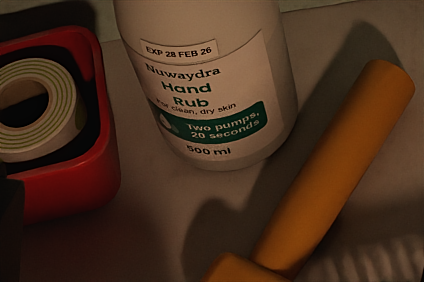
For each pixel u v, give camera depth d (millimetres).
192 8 397
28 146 453
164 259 478
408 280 449
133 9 407
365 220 469
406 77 480
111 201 501
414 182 475
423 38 518
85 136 478
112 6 530
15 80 475
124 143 518
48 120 458
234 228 480
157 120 485
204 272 471
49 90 467
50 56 501
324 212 451
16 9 527
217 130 462
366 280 453
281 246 442
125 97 534
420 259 453
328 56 523
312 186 453
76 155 476
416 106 497
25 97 485
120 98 534
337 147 461
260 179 492
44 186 463
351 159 460
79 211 493
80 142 475
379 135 470
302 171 462
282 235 444
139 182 504
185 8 397
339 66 518
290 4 537
